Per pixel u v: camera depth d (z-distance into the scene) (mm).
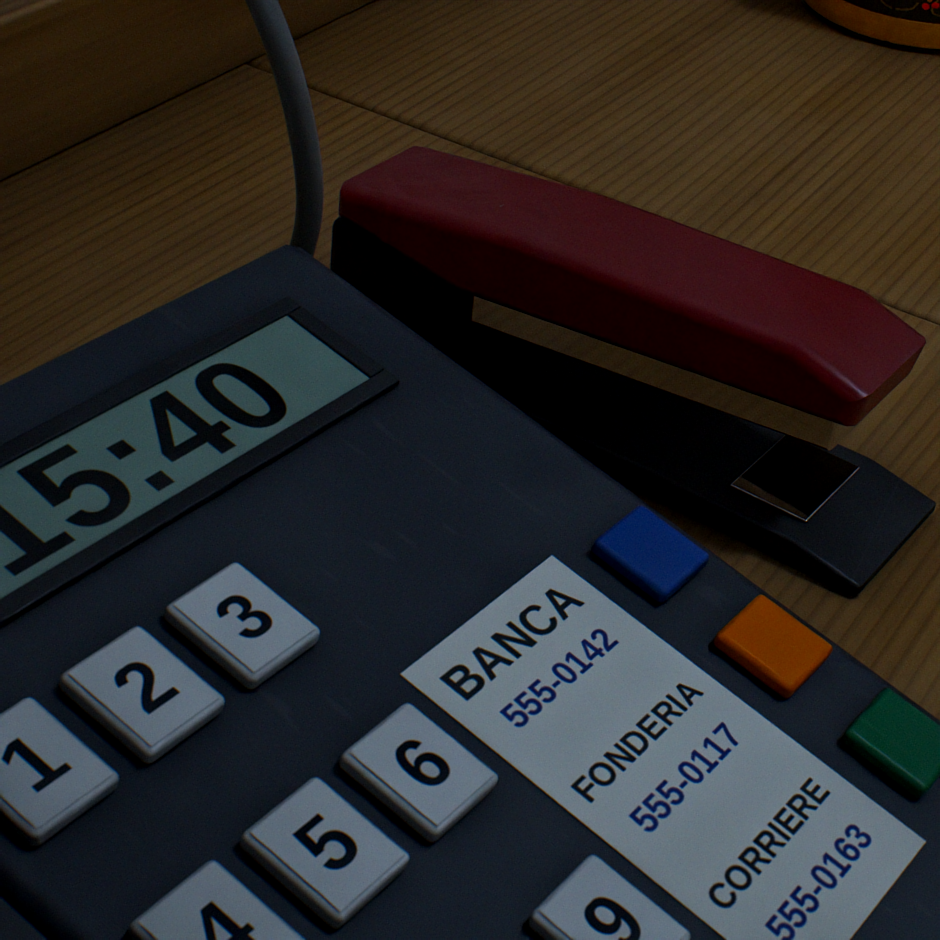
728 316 406
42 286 471
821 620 405
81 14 514
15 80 500
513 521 342
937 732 329
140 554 310
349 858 274
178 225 504
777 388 403
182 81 564
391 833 285
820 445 414
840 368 397
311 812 278
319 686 301
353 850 275
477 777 292
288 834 274
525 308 432
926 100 639
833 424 410
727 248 431
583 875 284
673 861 296
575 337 439
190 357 346
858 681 338
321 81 588
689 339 410
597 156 571
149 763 280
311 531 325
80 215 502
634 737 312
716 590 344
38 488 313
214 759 285
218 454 331
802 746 322
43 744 273
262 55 598
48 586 298
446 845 286
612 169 565
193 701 287
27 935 228
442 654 313
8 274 474
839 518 425
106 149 534
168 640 299
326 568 320
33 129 513
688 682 325
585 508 350
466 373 370
